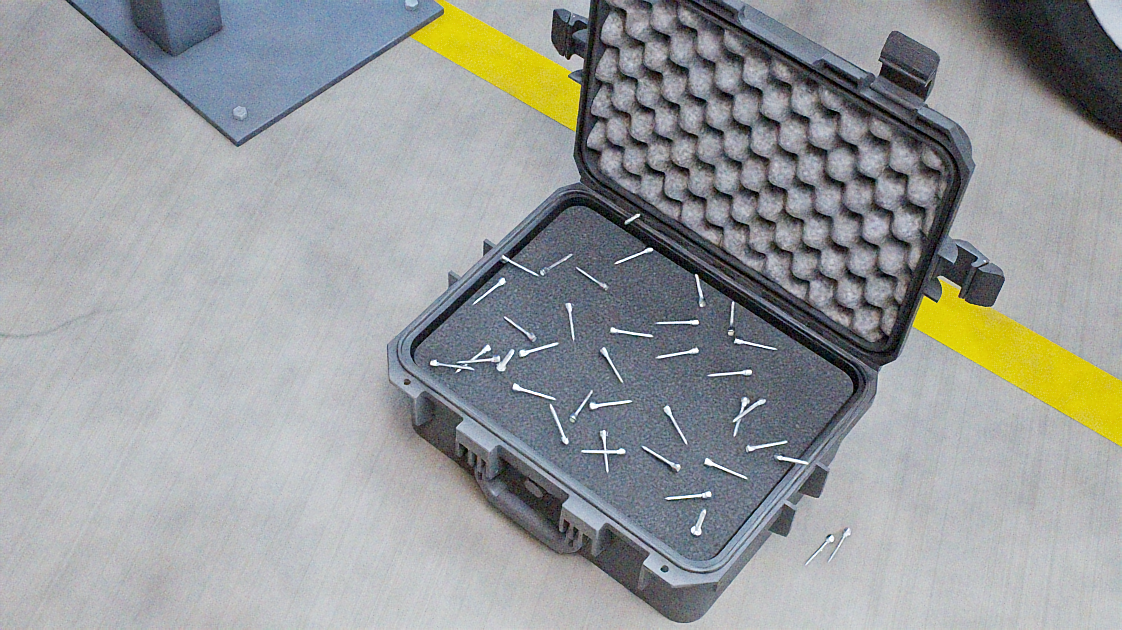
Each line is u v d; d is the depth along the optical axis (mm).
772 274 1663
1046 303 1878
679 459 1587
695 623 1617
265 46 2043
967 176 1407
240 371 1767
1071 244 1932
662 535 1536
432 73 2046
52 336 1782
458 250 1881
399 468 1705
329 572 1630
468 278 1687
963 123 2041
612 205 1754
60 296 1814
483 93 2030
